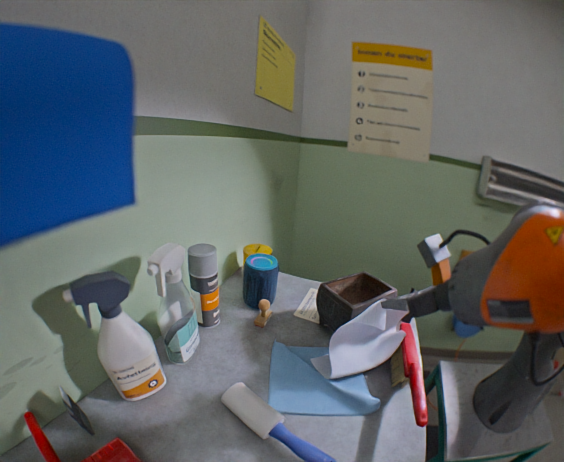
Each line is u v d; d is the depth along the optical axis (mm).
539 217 123
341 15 1007
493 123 803
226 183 657
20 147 90
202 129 517
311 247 1422
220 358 426
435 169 1020
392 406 292
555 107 537
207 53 467
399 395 313
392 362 396
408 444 205
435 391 902
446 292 248
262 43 682
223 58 526
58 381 220
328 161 1263
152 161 401
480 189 897
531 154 711
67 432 171
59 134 114
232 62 565
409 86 972
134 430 229
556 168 620
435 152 1001
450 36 781
